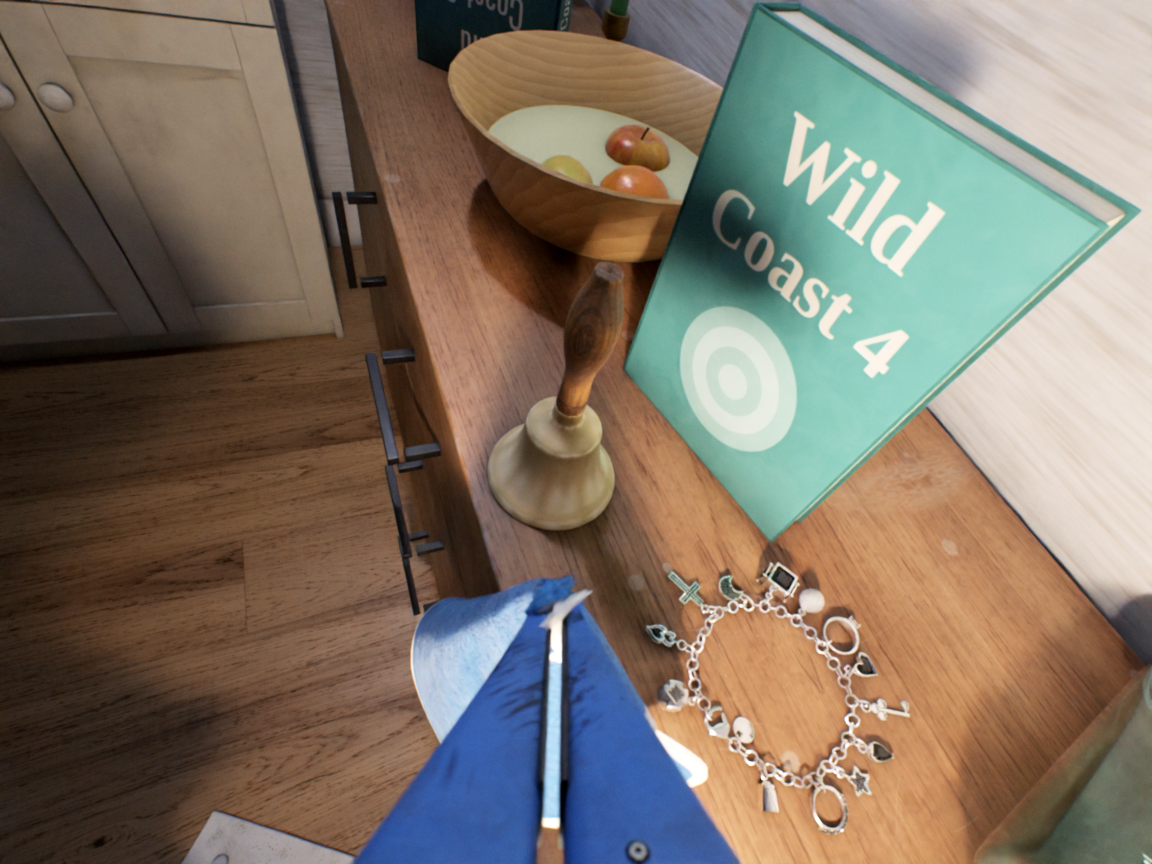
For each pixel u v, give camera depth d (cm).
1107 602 40.6
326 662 97.8
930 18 44.5
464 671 21.6
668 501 36.6
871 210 23.4
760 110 25.7
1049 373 41.2
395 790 89.4
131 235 102.3
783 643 32.6
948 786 29.9
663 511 36.1
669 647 30.9
